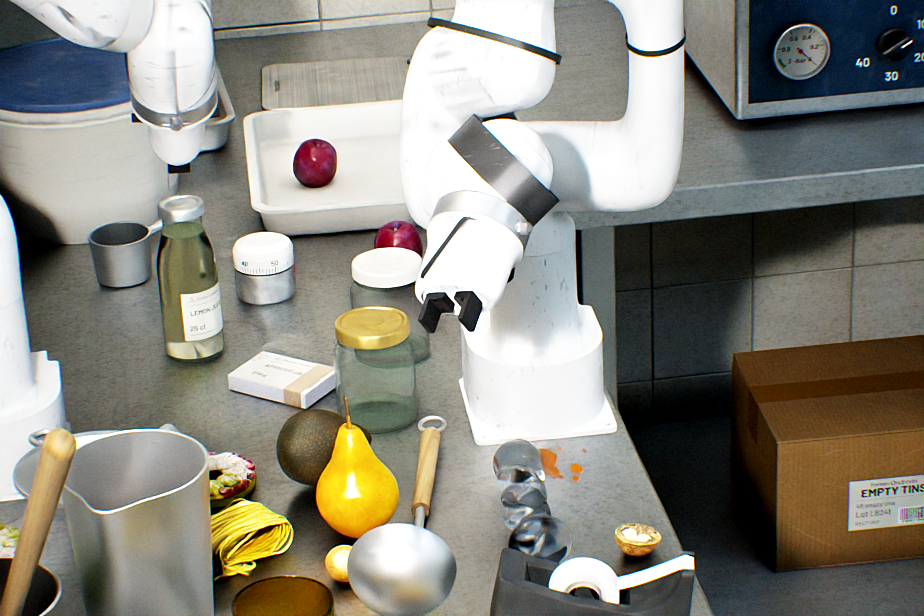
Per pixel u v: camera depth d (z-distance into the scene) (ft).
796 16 9.078
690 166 8.993
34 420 6.848
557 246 6.916
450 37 6.224
